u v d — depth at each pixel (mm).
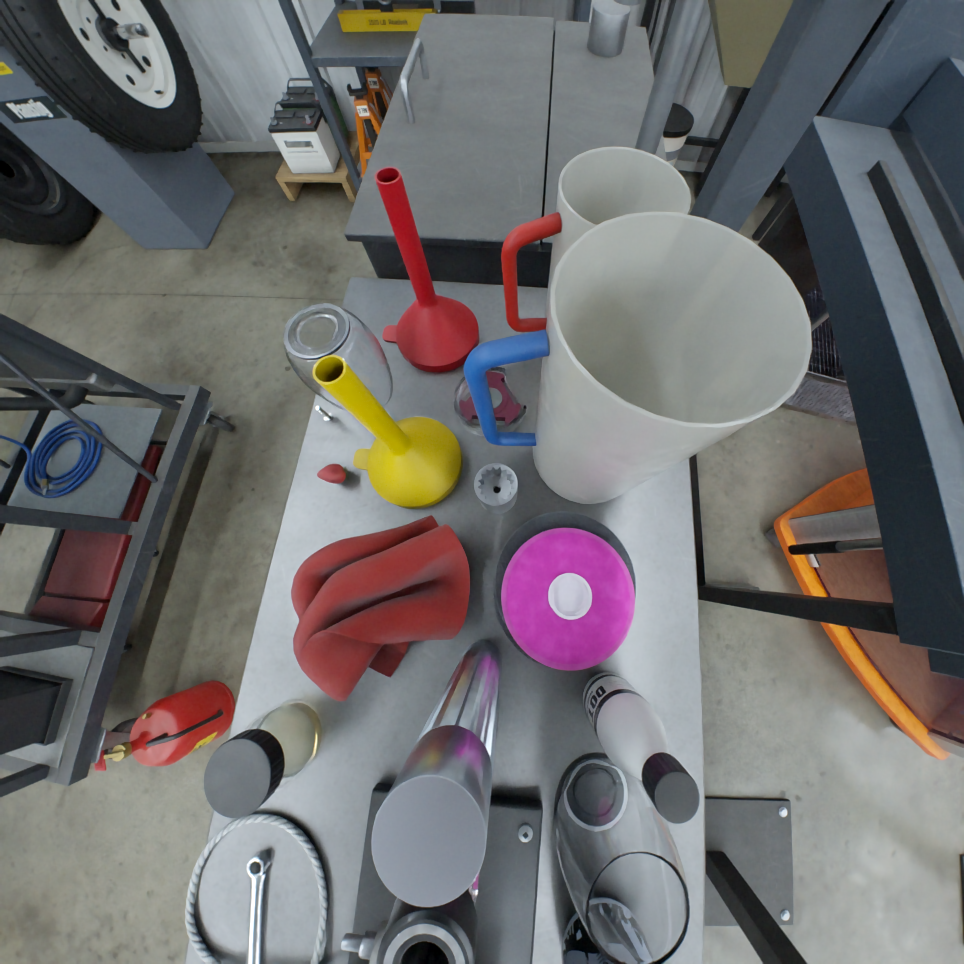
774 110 184
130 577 959
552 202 398
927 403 334
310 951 227
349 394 183
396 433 250
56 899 885
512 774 262
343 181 1595
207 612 1136
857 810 957
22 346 738
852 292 414
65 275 1591
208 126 1724
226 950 226
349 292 399
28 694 780
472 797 101
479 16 535
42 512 785
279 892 238
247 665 285
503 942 221
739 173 220
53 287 1569
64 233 1560
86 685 873
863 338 397
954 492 306
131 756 1008
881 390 372
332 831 251
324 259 1586
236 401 1369
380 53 1103
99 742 875
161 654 1097
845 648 985
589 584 280
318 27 1339
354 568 248
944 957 825
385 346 377
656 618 295
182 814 965
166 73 1143
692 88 1442
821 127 471
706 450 1301
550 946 229
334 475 311
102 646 903
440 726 136
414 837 98
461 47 503
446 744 121
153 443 1229
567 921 234
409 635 255
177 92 1186
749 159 211
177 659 1093
